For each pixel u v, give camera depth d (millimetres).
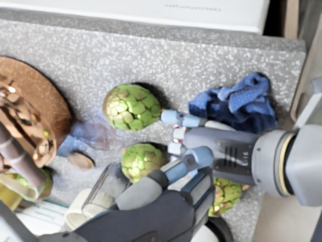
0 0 549
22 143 473
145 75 446
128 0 532
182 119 373
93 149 594
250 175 318
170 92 452
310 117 321
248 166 317
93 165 627
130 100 412
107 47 436
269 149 294
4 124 424
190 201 234
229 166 325
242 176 324
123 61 443
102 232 200
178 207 225
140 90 426
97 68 465
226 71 403
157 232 214
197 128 350
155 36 411
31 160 448
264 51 372
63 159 645
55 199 763
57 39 454
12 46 490
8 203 683
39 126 473
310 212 916
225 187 484
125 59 440
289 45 378
